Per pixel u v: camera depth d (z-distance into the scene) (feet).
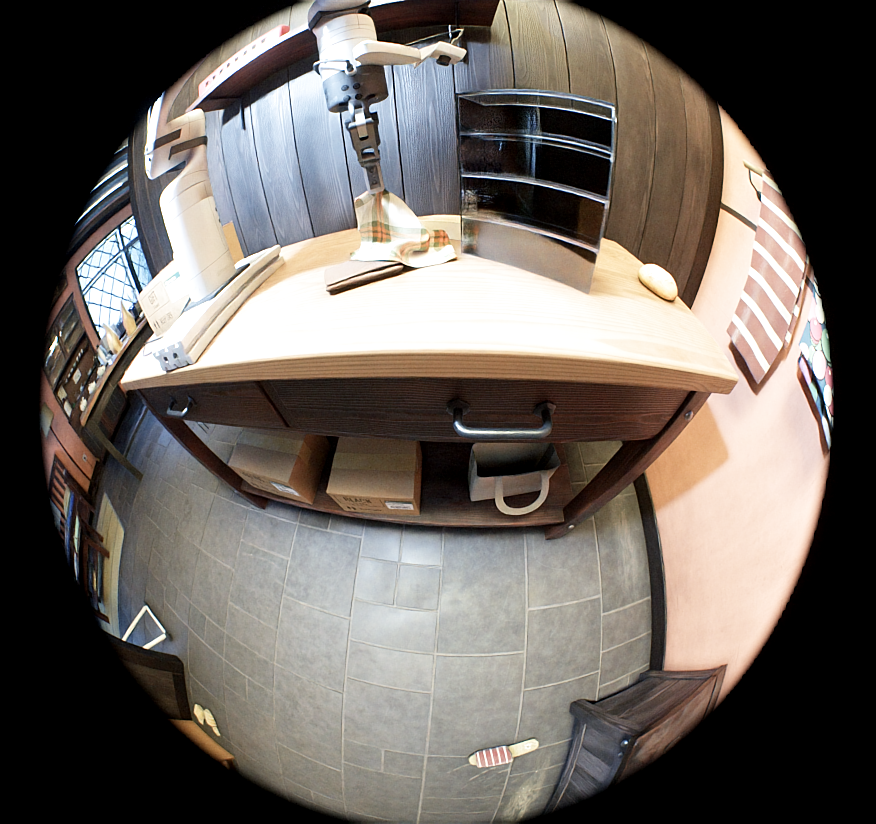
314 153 1.146
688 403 0.750
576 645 1.702
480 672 1.696
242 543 2.562
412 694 1.548
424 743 1.073
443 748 1.014
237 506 2.908
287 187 1.322
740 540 0.722
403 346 0.636
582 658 1.571
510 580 2.338
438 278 0.873
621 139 0.797
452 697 1.514
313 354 0.661
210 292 0.830
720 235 0.854
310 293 0.908
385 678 1.672
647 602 1.751
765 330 0.513
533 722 1.137
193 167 0.379
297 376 0.728
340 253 1.218
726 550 0.873
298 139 1.022
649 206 1.123
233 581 2.183
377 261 0.910
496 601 2.207
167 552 2.132
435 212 1.560
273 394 0.965
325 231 1.660
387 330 0.679
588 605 1.980
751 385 0.861
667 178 0.845
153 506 2.627
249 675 1.326
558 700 1.276
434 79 0.754
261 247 1.691
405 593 2.325
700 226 0.977
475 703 1.439
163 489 2.910
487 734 1.120
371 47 0.209
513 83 0.714
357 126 0.482
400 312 0.734
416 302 0.766
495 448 2.114
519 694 1.445
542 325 0.663
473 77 0.722
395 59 0.311
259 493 2.432
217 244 0.750
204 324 0.752
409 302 0.769
